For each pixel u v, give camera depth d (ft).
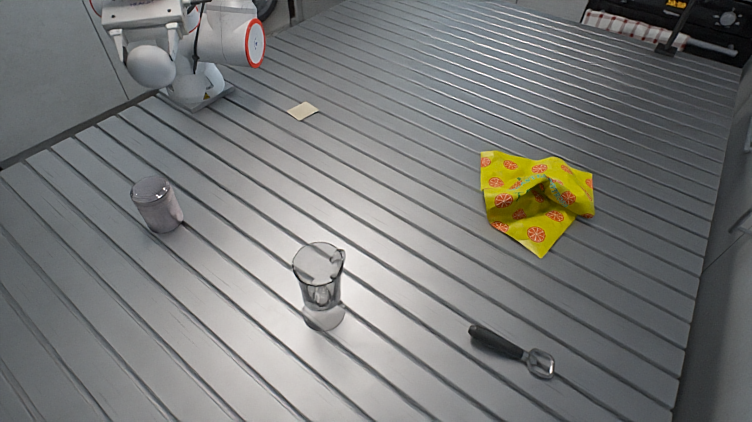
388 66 4.203
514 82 4.042
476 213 2.898
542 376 2.081
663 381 2.096
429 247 2.646
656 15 5.242
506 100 3.823
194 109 3.569
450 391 2.042
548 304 2.419
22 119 5.934
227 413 1.989
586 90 3.980
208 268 2.504
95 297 2.356
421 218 2.813
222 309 2.321
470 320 2.337
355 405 2.005
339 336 2.226
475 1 5.399
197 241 2.641
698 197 3.009
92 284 2.413
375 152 3.277
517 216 2.837
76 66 6.188
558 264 2.576
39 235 2.648
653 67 4.303
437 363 2.136
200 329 2.238
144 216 2.562
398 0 5.368
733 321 2.723
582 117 3.662
